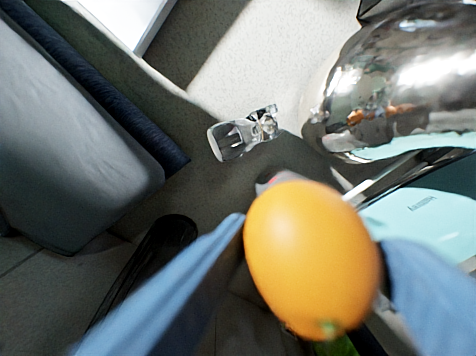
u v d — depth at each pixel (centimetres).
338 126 11.5
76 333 12.7
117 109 11.0
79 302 13.9
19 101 8.9
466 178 14.0
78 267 15.4
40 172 10.7
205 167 19.0
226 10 13.1
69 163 10.7
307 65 16.3
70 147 10.2
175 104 15.3
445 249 11.5
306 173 22.7
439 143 8.6
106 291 15.9
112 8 10.8
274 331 36.5
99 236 18.7
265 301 38.0
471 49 6.3
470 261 11.6
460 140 7.6
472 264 12.0
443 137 8.0
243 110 16.9
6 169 10.3
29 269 12.8
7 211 11.6
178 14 12.6
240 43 14.3
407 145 9.9
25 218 11.9
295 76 16.5
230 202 22.2
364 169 24.9
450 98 6.9
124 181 11.3
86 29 11.9
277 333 37.0
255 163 20.2
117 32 11.4
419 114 8.1
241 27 13.8
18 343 10.4
